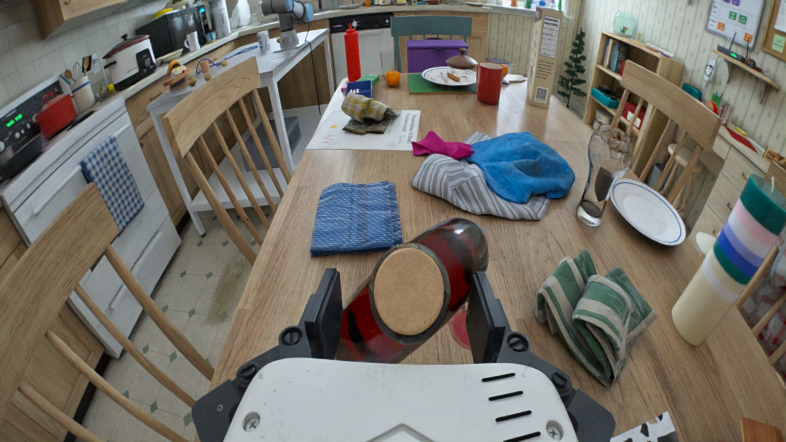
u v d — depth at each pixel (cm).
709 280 21.8
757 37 71.2
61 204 64.4
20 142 59.9
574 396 8.5
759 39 70.1
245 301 34.2
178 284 130.2
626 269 35.0
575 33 271.1
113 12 114.6
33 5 55.1
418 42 112.4
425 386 7.0
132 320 102.8
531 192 46.2
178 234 159.5
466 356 28.8
